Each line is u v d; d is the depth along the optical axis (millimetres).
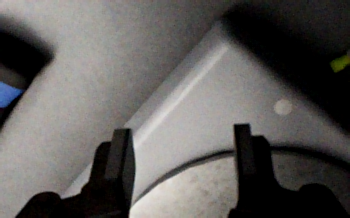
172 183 408
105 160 240
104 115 457
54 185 508
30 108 465
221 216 418
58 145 482
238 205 197
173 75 399
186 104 382
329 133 373
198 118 387
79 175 475
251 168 213
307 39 386
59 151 485
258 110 374
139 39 413
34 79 448
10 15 419
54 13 412
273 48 396
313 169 379
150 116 398
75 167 492
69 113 461
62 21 415
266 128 381
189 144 400
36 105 462
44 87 451
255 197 199
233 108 377
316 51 390
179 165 412
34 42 429
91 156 483
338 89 404
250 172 211
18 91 420
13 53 416
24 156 495
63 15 412
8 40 426
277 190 199
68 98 453
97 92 446
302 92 365
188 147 402
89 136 471
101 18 408
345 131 374
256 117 378
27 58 423
